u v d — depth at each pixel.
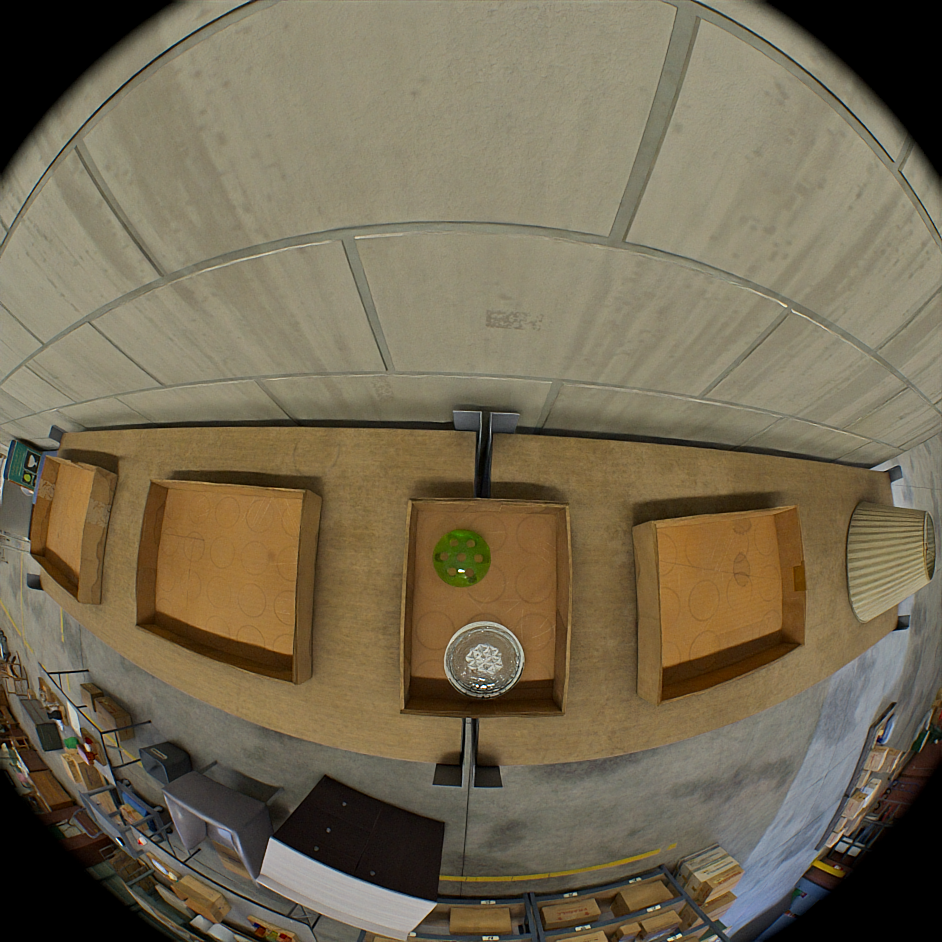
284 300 0.273
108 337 0.264
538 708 0.323
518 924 0.952
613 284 0.245
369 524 0.427
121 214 0.121
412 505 0.388
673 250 0.197
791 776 1.313
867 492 0.433
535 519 0.426
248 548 0.411
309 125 0.117
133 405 0.457
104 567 0.389
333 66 0.080
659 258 0.210
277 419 0.535
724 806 1.363
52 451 0.716
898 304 0.115
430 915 1.018
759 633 0.366
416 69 0.091
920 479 2.241
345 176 0.160
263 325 0.305
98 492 0.388
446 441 0.461
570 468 0.450
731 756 1.553
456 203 0.187
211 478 0.445
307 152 0.136
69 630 1.692
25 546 1.902
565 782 1.625
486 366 0.381
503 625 0.387
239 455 0.456
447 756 0.336
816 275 0.158
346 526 0.426
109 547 0.402
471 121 0.126
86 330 0.232
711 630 0.374
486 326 0.315
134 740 1.442
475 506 0.394
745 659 0.352
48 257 0.099
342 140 0.133
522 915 1.011
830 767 1.179
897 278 0.093
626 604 0.395
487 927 0.827
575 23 0.053
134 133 0.060
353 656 0.376
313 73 0.081
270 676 0.324
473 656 0.375
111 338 0.265
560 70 0.087
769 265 0.175
